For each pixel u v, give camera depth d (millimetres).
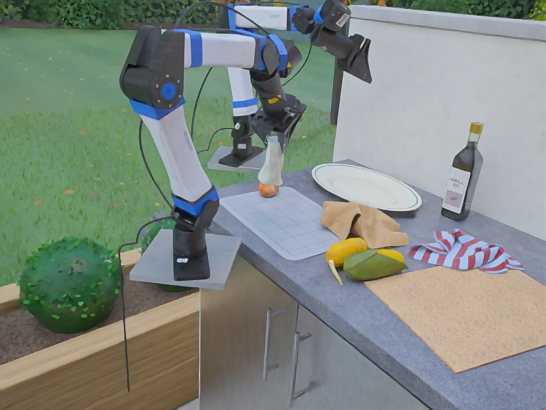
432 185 1446
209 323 1396
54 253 1525
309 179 1484
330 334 952
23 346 1515
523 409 717
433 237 1188
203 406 1562
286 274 991
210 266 967
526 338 857
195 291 1822
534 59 1153
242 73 1449
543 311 935
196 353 1727
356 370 913
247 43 896
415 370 769
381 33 1476
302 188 1415
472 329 867
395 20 1414
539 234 1230
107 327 1546
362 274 962
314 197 1361
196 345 1712
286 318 1067
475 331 863
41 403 1404
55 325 1537
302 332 1028
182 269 932
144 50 789
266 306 1124
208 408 1532
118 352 1506
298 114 1084
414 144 1465
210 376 1468
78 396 1475
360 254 972
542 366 803
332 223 1165
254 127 1102
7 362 1454
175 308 1652
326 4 1236
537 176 1203
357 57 1289
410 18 1374
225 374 1381
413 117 1448
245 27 1389
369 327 856
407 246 1137
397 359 789
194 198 918
